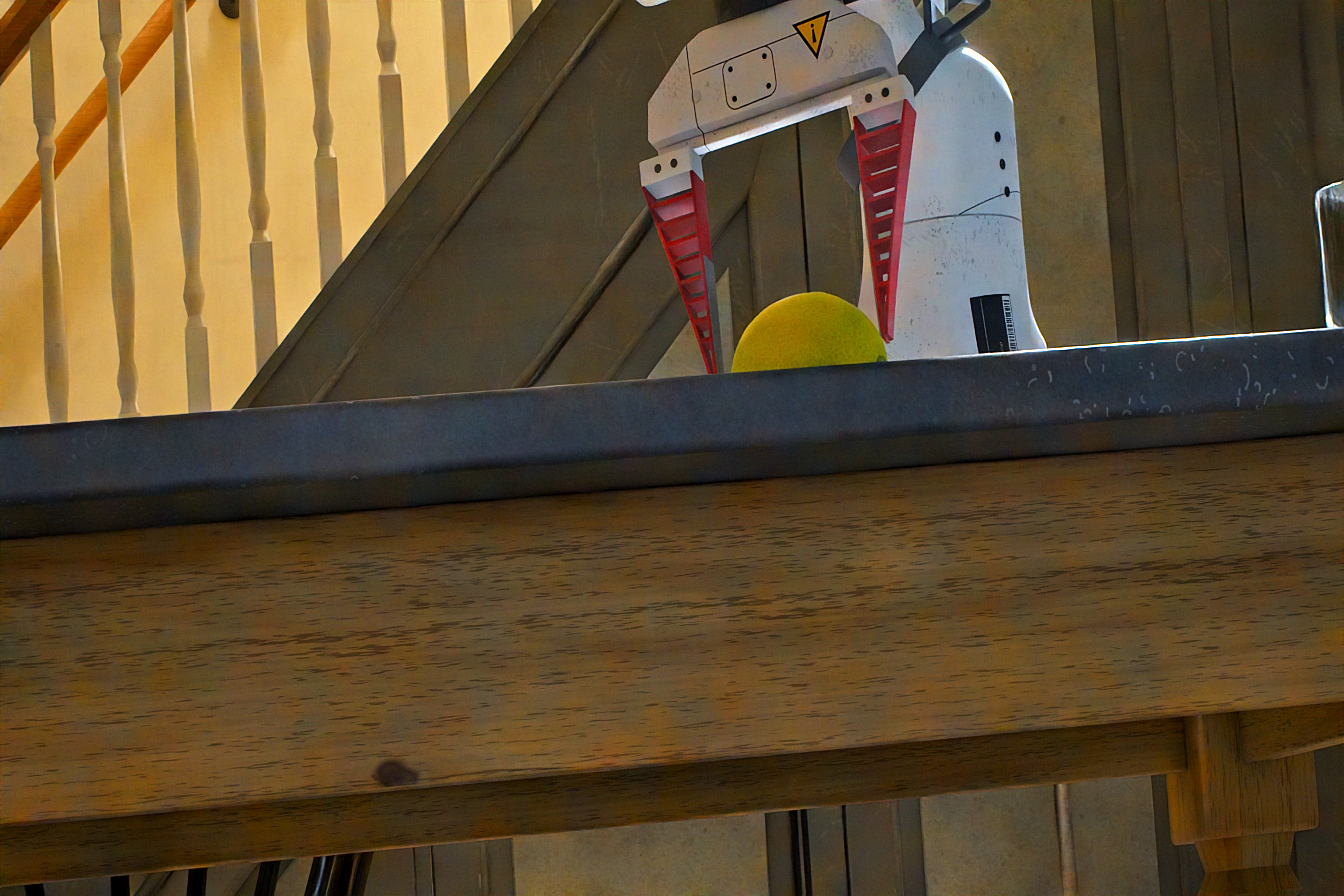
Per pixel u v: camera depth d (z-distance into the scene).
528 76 5.093
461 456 1.575
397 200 5.032
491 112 5.078
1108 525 1.729
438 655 1.665
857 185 2.290
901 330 2.238
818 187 5.151
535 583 1.676
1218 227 5.241
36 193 5.969
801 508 1.703
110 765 1.633
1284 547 1.743
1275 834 2.356
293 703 1.650
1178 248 5.237
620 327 5.077
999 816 5.102
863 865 5.055
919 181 2.244
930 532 1.713
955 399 1.618
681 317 5.109
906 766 2.339
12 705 1.628
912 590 1.708
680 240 1.930
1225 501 1.740
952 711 1.705
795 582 1.698
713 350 1.912
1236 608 1.736
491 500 1.679
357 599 1.661
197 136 6.110
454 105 5.082
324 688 1.654
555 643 1.675
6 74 5.000
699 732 1.682
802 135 5.155
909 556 1.710
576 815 2.297
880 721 1.698
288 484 1.564
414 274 5.028
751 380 1.602
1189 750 2.368
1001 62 5.224
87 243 6.057
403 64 6.186
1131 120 5.245
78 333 6.038
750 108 1.923
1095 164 5.233
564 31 5.109
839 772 2.331
